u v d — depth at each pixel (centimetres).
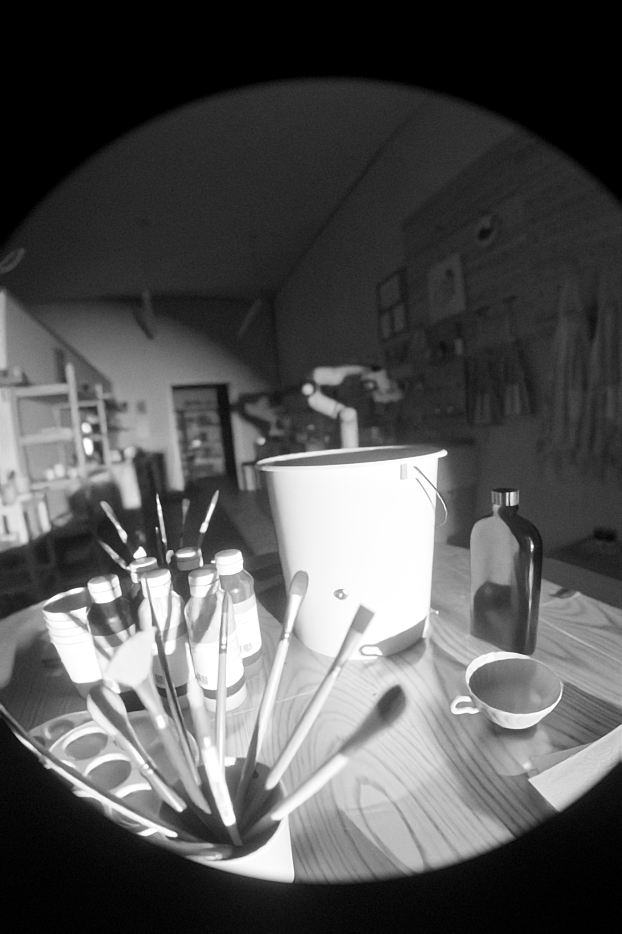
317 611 45.4
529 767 26.8
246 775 20.5
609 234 134.3
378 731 13.4
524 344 194.0
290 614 24.0
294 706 37.9
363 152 281.3
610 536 151.0
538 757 26.5
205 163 275.4
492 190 187.0
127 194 297.3
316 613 45.6
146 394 581.6
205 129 232.3
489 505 236.1
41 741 29.4
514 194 174.6
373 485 40.0
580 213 144.0
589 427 152.0
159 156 254.0
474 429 239.8
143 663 16.4
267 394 663.2
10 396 191.1
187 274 499.0
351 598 43.2
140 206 321.5
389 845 21.8
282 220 386.6
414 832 22.7
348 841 22.5
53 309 508.1
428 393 273.4
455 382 245.1
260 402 659.6
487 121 176.2
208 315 606.5
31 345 228.7
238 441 651.7
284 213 372.6
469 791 25.7
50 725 31.8
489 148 183.2
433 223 237.7
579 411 161.7
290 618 23.9
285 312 581.4
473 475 237.0
